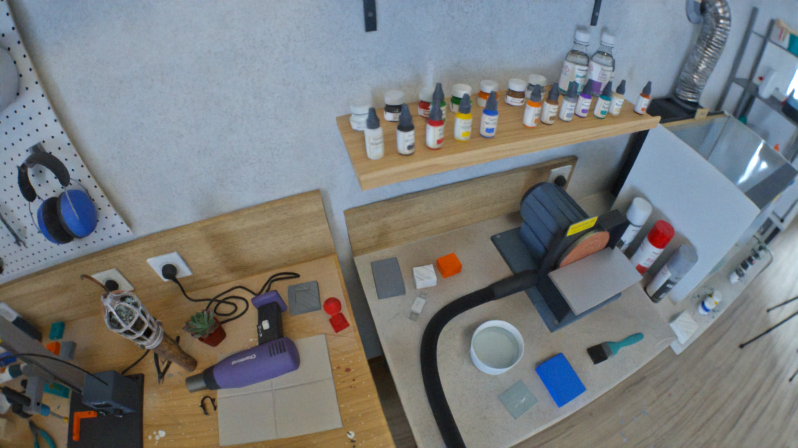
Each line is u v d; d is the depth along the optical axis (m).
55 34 0.288
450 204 0.839
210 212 0.634
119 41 0.354
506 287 0.709
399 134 0.465
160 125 0.473
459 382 0.622
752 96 1.115
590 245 0.662
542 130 0.544
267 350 0.559
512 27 0.568
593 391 0.579
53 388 0.478
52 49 0.300
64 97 0.358
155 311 0.688
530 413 0.564
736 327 1.385
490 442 0.531
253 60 0.467
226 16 0.404
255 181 0.626
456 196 0.825
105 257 0.570
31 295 0.532
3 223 0.380
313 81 0.530
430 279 0.768
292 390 0.569
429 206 0.818
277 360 0.551
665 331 0.651
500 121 0.564
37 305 0.559
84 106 0.386
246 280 0.762
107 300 0.385
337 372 0.606
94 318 0.656
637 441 1.091
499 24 0.556
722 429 1.002
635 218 0.785
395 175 0.463
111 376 0.470
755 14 0.674
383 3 0.472
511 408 0.576
